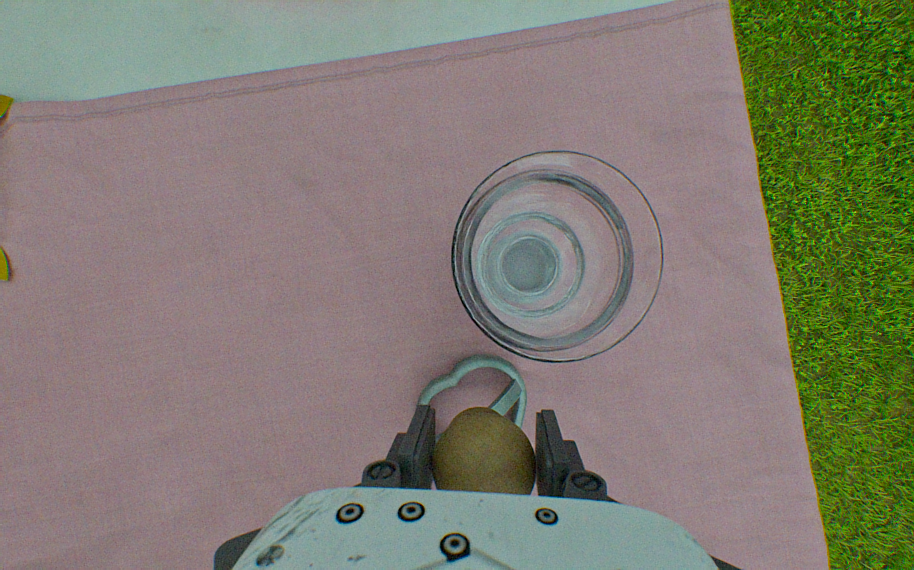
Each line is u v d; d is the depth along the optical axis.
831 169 1.016
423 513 0.092
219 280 0.249
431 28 0.251
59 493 0.250
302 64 0.250
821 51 1.003
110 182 0.249
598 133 0.251
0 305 0.249
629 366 0.251
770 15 1.003
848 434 1.020
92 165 0.249
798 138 1.002
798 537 0.251
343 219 0.250
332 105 0.249
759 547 0.253
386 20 0.250
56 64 0.249
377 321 0.250
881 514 1.022
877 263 1.018
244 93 0.249
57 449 0.250
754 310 0.249
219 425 0.250
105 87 0.250
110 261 0.249
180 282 0.249
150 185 0.249
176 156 0.249
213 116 0.249
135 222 0.249
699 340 0.252
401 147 0.250
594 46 0.250
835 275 1.018
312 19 0.250
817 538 0.251
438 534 0.086
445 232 0.250
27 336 0.249
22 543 0.250
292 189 0.250
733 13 0.990
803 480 0.249
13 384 0.249
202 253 0.249
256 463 0.250
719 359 0.251
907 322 1.018
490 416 0.164
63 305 0.249
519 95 0.250
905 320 1.019
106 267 0.249
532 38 0.250
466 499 0.097
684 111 0.250
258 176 0.249
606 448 0.252
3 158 0.243
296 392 0.250
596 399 0.251
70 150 0.246
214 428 0.250
